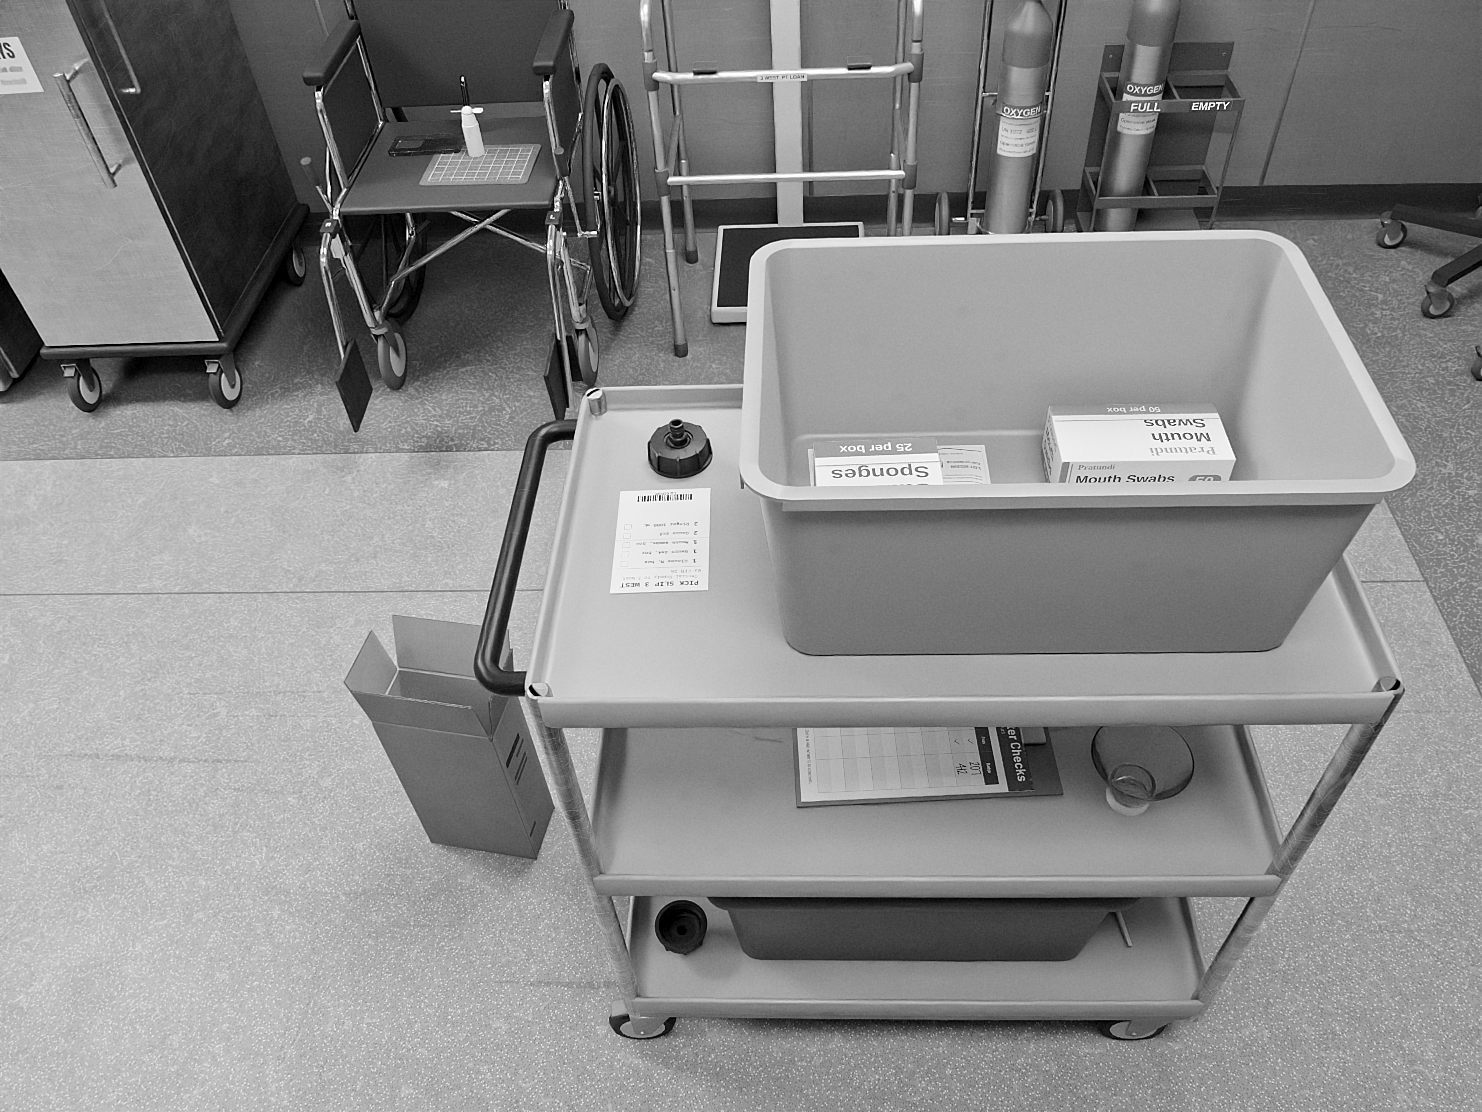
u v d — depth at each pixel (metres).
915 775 1.393
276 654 2.257
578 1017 1.736
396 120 3.028
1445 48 2.795
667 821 1.372
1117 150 2.886
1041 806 1.361
